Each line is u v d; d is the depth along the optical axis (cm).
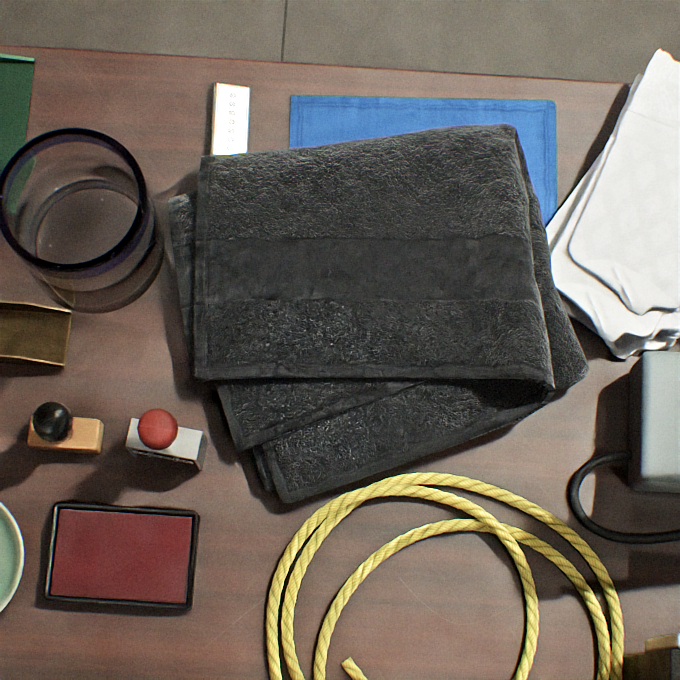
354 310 89.2
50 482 90.0
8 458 90.4
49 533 89.3
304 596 88.4
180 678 87.3
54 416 84.6
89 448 88.7
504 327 87.2
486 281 88.5
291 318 89.1
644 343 91.2
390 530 89.4
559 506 89.8
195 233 91.0
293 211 90.7
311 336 88.8
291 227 90.5
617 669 86.7
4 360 90.7
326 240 90.3
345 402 88.7
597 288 89.9
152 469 90.2
